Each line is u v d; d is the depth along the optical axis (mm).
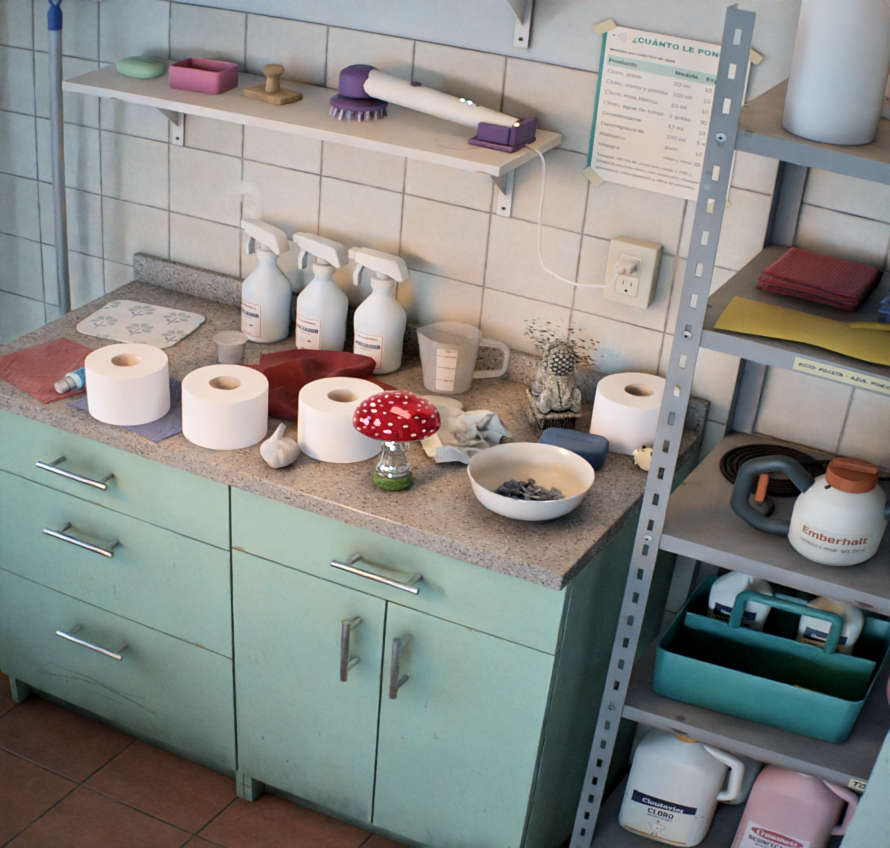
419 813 2561
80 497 2542
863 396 2327
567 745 2486
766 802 2461
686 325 1992
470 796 2477
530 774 2384
